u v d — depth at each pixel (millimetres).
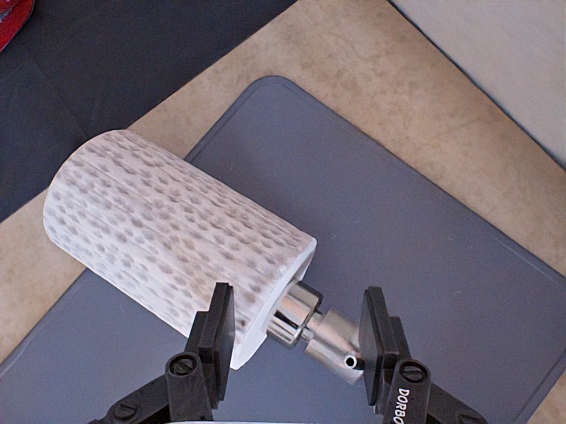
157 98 320
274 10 325
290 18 323
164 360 277
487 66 281
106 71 330
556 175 276
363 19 316
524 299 260
